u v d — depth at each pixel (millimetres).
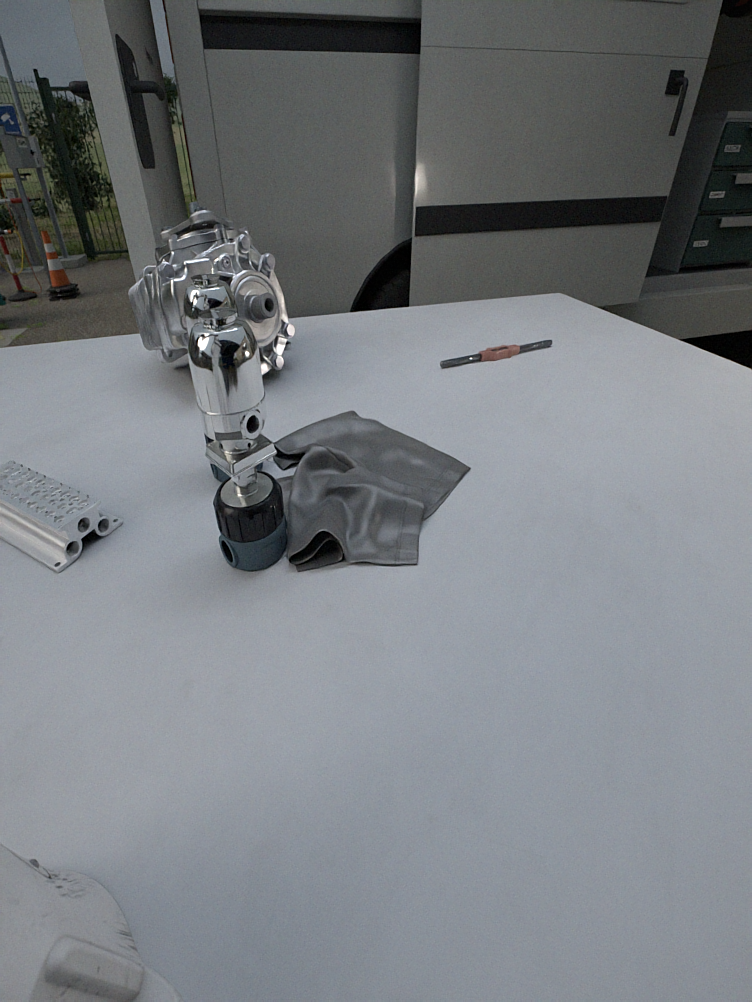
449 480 492
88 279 5696
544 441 561
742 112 1934
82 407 676
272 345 723
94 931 168
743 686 295
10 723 286
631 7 1416
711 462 514
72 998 145
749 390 670
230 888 218
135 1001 181
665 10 1445
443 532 427
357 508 435
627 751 265
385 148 1512
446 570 387
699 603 351
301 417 630
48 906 149
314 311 1715
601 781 252
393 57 1395
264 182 1467
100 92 842
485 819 239
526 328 943
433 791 251
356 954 199
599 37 1431
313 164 1479
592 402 648
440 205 1548
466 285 1720
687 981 189
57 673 315
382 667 314
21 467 470
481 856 226
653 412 618
